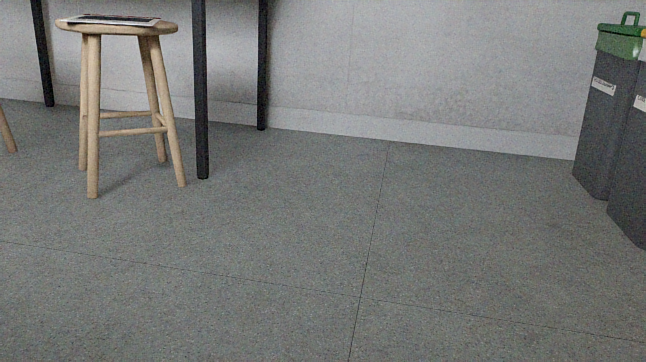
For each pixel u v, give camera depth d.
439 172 1.729
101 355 0.787
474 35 1.887
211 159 1.708
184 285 0.983
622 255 1.224
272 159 1.749
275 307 0.933
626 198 1.344
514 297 1.017
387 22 1.928
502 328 0.917
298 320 0.901
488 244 1.234
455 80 1.956
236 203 1.372
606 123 1.522
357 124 2.078
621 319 0.968
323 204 1.404
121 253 1.083
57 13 2.164
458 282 1.058
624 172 1.370
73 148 1.726
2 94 2.342
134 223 1.221
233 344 0.830
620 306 1.011
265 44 1.971
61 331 0.834
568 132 1.947
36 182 1.424
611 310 0.995
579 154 1.729
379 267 1.095
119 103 2.247
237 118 2.167
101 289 0.953
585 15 1.796
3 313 0.869
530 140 1.972
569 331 0.921
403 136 2.060
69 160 1.611
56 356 0.779
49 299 0.914
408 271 1.087
